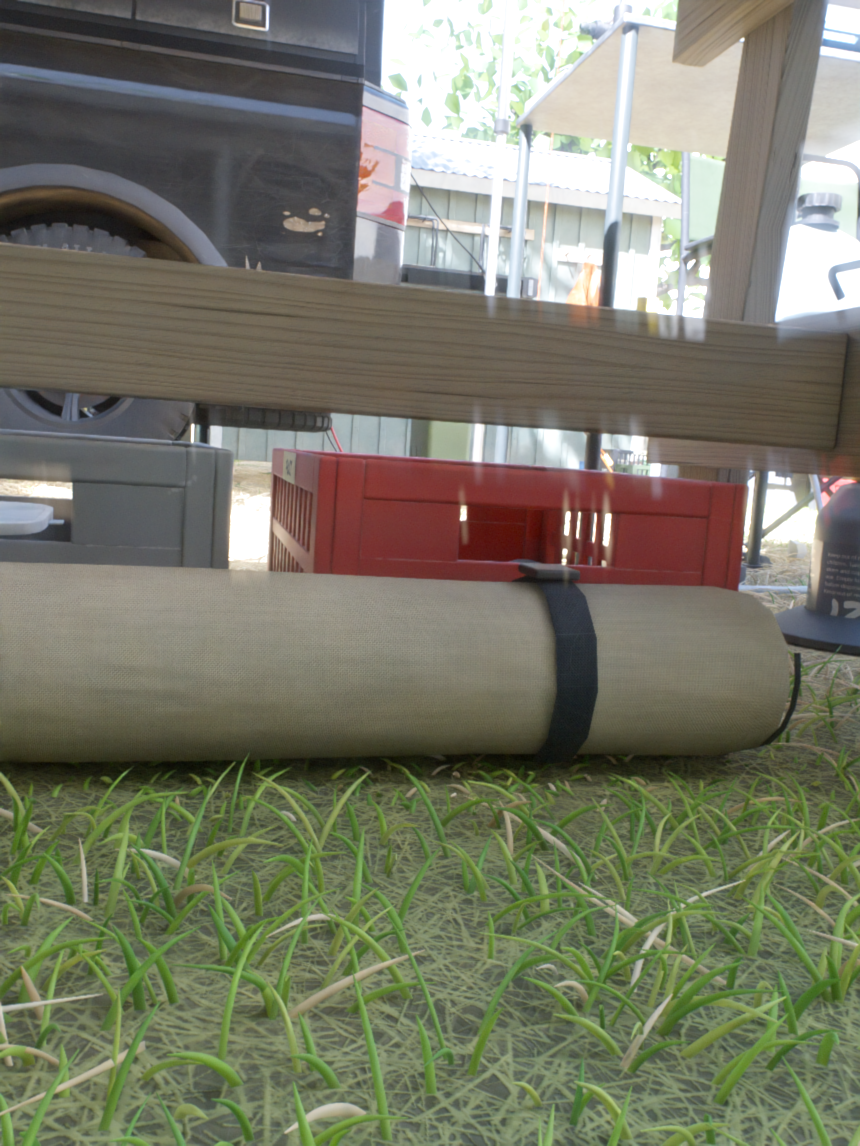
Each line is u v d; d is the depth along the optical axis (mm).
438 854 463
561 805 541
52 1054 296
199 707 506
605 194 7336
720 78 1395
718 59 1331
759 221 994
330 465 639
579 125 1630
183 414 3430
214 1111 275
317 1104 281
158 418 3402
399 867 445
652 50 1316
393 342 706
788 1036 331
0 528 751
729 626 590
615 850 439
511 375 728
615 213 1272
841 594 1104
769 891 446
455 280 3804
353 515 646
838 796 585
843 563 1101
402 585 566
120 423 3389
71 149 3225
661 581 701
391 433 7408
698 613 592
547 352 731
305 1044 297
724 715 584
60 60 3192
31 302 653
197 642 504
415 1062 303
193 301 674
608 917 409
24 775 529
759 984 334
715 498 700
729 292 1041
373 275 3540
